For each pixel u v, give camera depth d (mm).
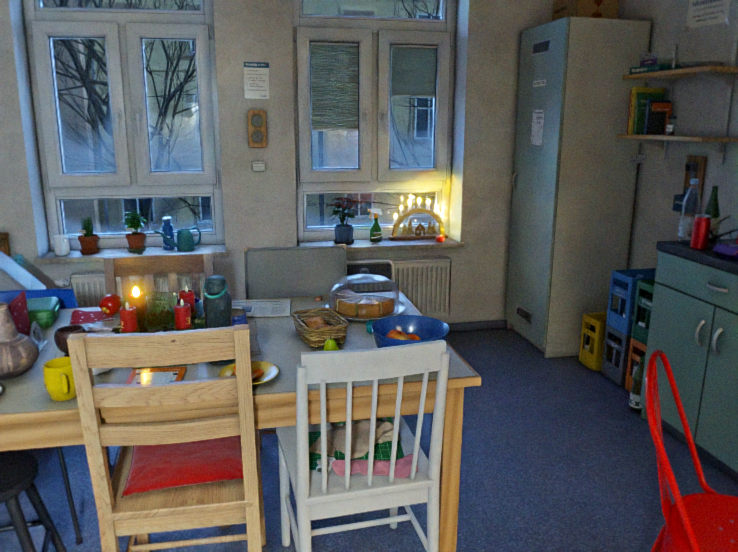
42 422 1506
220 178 3928
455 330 4265
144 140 3758
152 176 3818
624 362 3324
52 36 3530
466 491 2409
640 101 3286
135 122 3722
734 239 2844
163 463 1692
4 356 1581
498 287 4268
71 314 2205
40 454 2648
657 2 3367
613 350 3630
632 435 2841
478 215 4108
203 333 1415
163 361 1405
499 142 4015
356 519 2236
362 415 1683
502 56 3881
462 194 4049
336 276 2564
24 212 3521
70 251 3786
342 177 4067
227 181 3719
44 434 1514
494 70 3893
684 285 2634
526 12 3845
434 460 1670
